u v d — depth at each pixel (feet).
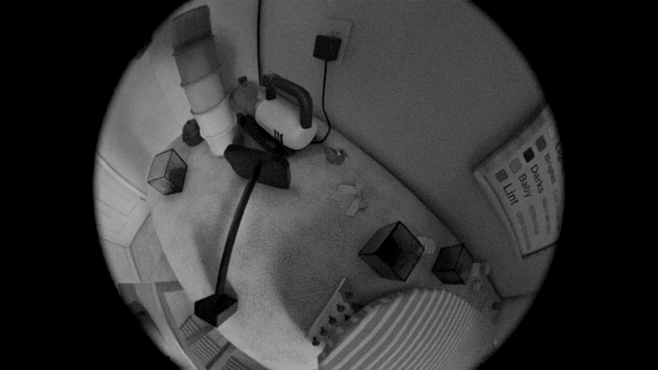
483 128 0.499
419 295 0.485
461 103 0.526
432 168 0.960
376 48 0.623
